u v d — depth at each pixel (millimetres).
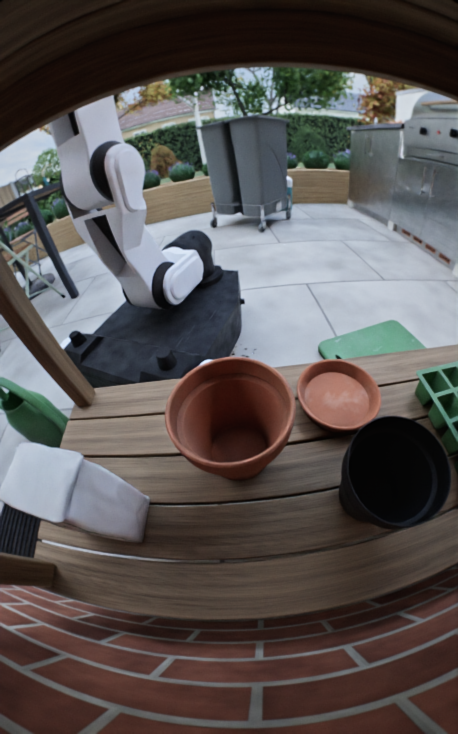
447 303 923
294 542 273
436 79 98
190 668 159
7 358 1097
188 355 576
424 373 359
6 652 97
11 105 109
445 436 306
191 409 327
